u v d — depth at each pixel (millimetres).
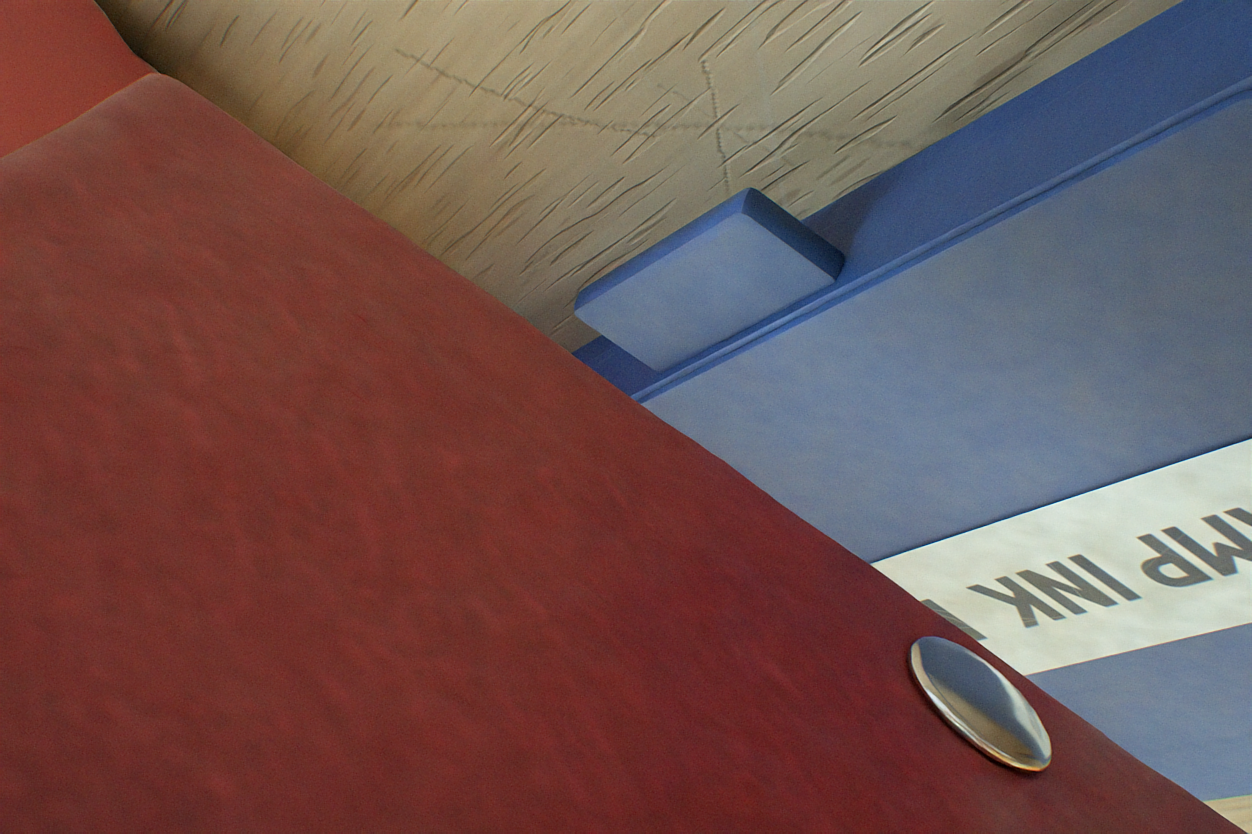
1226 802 222
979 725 94
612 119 156
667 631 84
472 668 72
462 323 96
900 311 139
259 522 71
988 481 154
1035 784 95
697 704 80
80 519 65
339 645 68
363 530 75
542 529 84
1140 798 101
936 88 141
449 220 176
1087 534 155
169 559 66
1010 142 130
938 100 142
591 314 155
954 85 140
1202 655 165
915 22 136
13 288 73
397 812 63
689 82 149
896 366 145
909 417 150
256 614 67
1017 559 162
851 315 141
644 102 153
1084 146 122
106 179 85
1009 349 138
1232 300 126
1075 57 134
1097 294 130
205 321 80
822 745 84
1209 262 123
